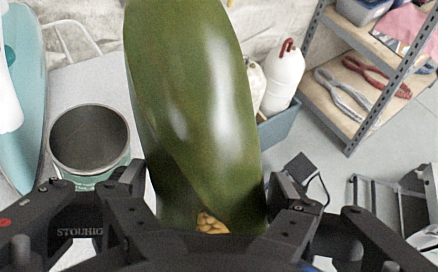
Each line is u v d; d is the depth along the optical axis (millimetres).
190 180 143
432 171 1239
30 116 357
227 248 97
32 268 79
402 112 1813
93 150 367
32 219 91
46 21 727
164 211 151
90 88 465
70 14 758
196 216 143
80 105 318
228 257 51
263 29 1300
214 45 158
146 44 153
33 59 413
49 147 276
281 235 97
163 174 151
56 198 107
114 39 884
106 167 276
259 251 83
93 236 117
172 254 77
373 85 1773
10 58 369
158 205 156
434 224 1072
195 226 142
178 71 149
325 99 1643
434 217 1116
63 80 464
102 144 363
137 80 153
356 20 1389
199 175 143
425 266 90
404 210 1343
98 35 844
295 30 1459
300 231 101
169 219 148
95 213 118
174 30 153
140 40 155
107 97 460
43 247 96
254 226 152
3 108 305
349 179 1428
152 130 150
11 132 318
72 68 485
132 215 98
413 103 1886
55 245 108
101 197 115
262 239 90
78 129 334
